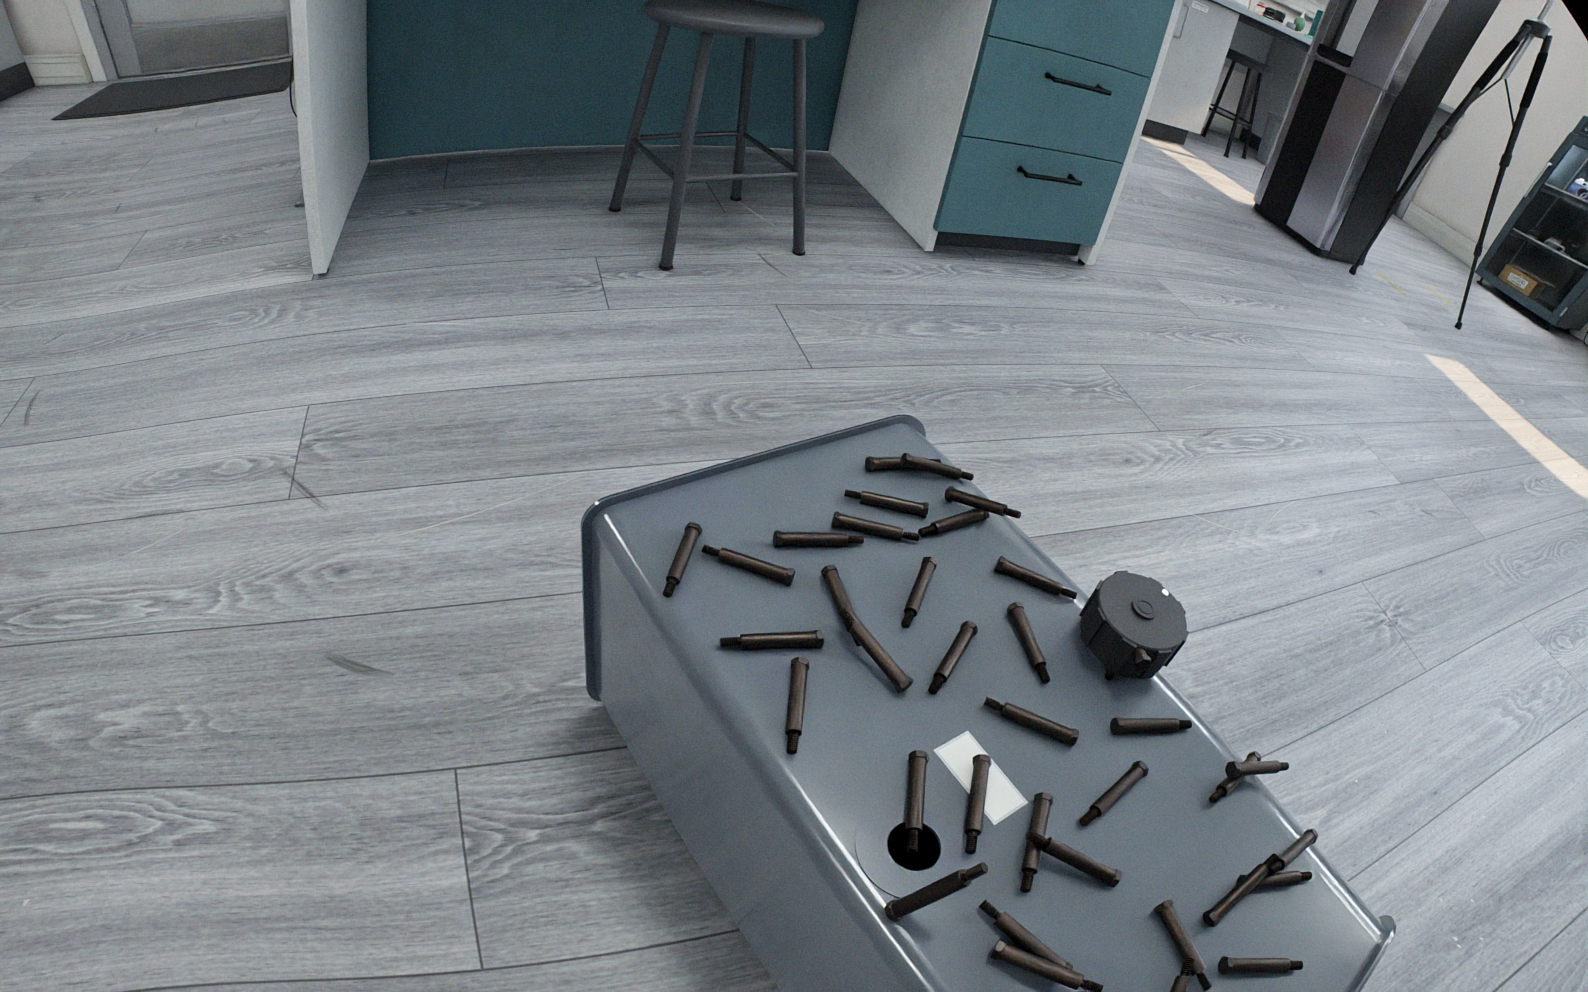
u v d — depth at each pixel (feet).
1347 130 6.941
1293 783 2.586
